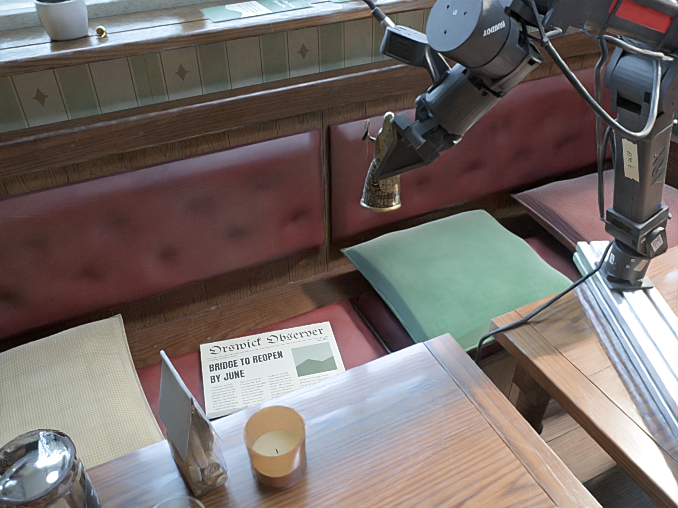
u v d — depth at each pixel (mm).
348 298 1502
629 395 849
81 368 1110
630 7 603
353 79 1281
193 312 1464
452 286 1275
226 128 1214
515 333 948
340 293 1517
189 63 1194
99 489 744
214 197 1264
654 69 649
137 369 1271
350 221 1470
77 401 1046
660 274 1058
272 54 1260
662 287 1030
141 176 1179
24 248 1156
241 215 1318
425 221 1646
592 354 911
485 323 1224
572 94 1562
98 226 1188
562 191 1583
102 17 1174
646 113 723
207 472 708
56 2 1031
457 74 591
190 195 1239
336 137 1330
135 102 1190
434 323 1221
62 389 1064
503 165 1601
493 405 838
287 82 1241
